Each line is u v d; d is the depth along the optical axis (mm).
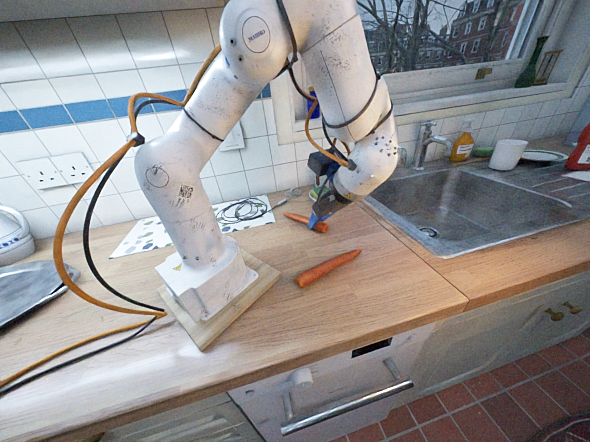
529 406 855
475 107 846
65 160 594
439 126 842
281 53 225
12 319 390
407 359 504
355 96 257
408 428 841
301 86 743
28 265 545
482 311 488
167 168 257
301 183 825
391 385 420
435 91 874
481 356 703
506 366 979
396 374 437
